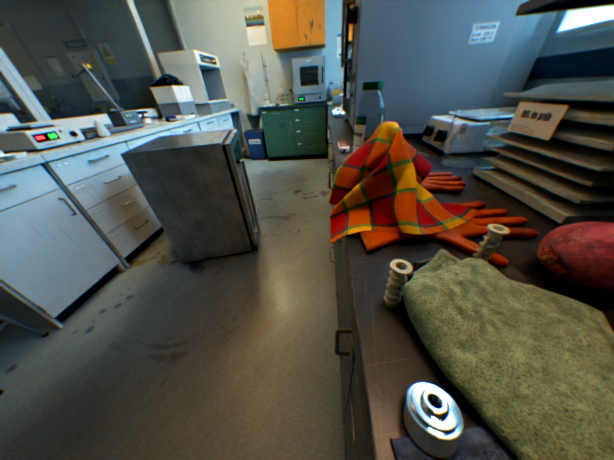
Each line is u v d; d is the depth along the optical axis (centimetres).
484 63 67.2
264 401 88.6
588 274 19.4
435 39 64.8
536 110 32.5
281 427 81.4
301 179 304.3
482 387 13.8
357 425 37.7
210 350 108.1
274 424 82.3
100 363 106.5
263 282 144.3
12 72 151.4
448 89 71.9
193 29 328.1
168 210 137.9
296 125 351.6
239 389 92.9
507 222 30.9
